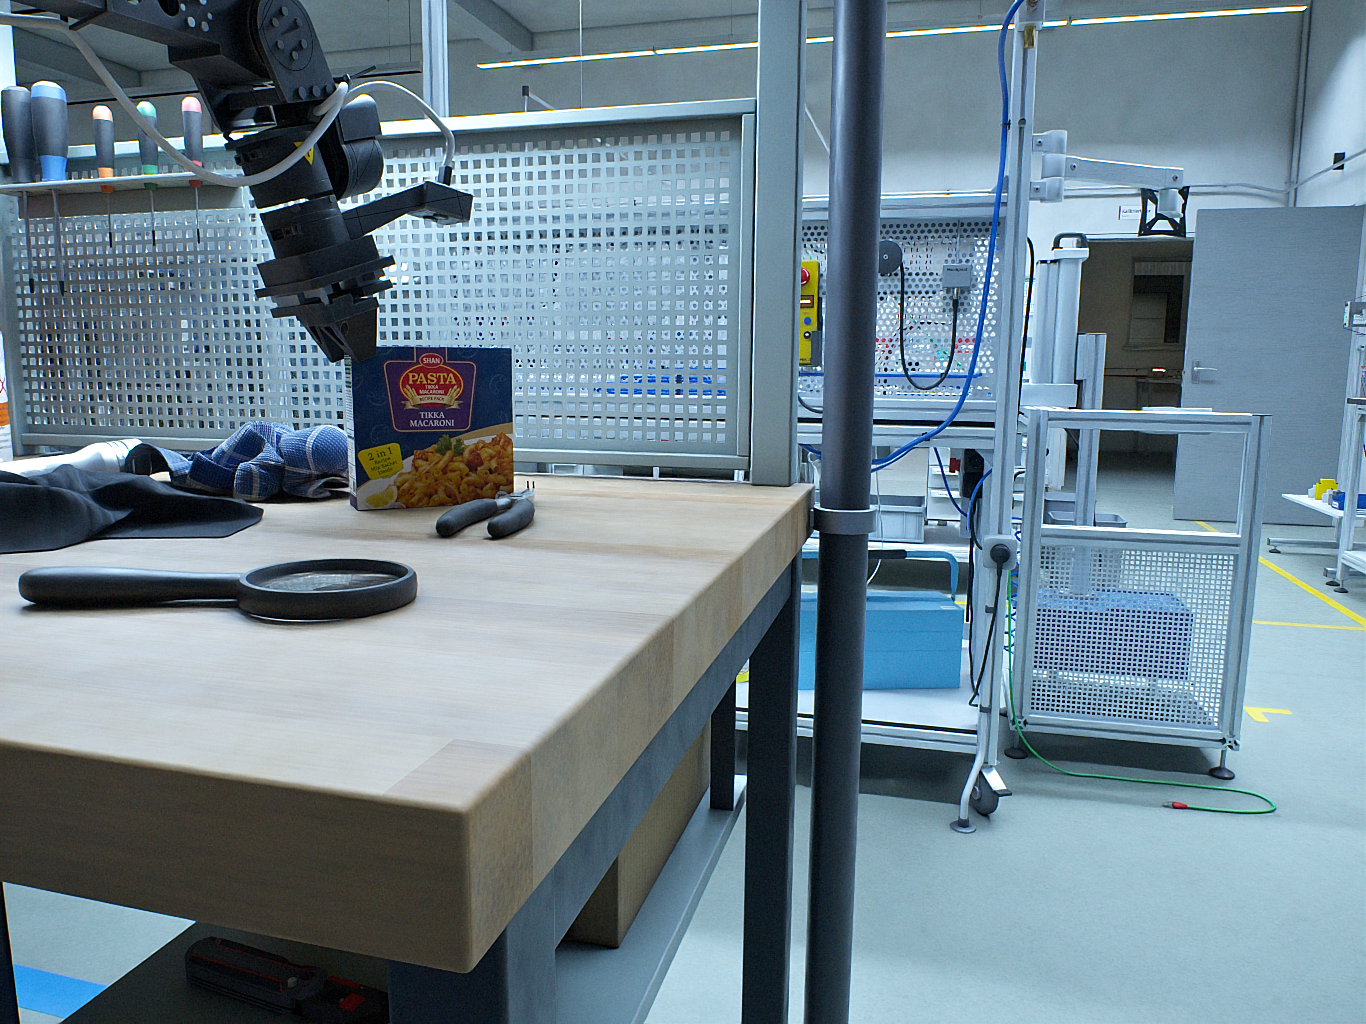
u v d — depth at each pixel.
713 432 0.970
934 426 2.153
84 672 0.365
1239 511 2.328
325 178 0.715
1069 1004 1.550
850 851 0.972
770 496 0.874
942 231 2.107
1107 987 1.593
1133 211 7.700
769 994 0.988
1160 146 7.586
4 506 0.607
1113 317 11.668
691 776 0.919
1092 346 2.567
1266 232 6.184
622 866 0.719
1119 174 2.049
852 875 0.981
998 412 2.087
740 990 1.586
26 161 1.087
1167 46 7.471
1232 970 1.636
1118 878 1.939
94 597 0.458
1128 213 7.711
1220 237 6.262
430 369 0.778
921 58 7.949
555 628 0.433
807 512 0.918
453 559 0.583
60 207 1.119
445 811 0.258
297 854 0.273
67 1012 1.503
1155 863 1.998
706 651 0.528
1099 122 7.674
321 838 0.270
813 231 2.162
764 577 0.699
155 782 0.283
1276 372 6.282
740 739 2.661
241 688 0.349
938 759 2.532
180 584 0.464
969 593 2.795
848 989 1.002
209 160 1.076
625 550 0.615
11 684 0.350
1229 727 2.390
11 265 1.163
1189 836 2.114
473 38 8.911
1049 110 7.756
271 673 0.366
